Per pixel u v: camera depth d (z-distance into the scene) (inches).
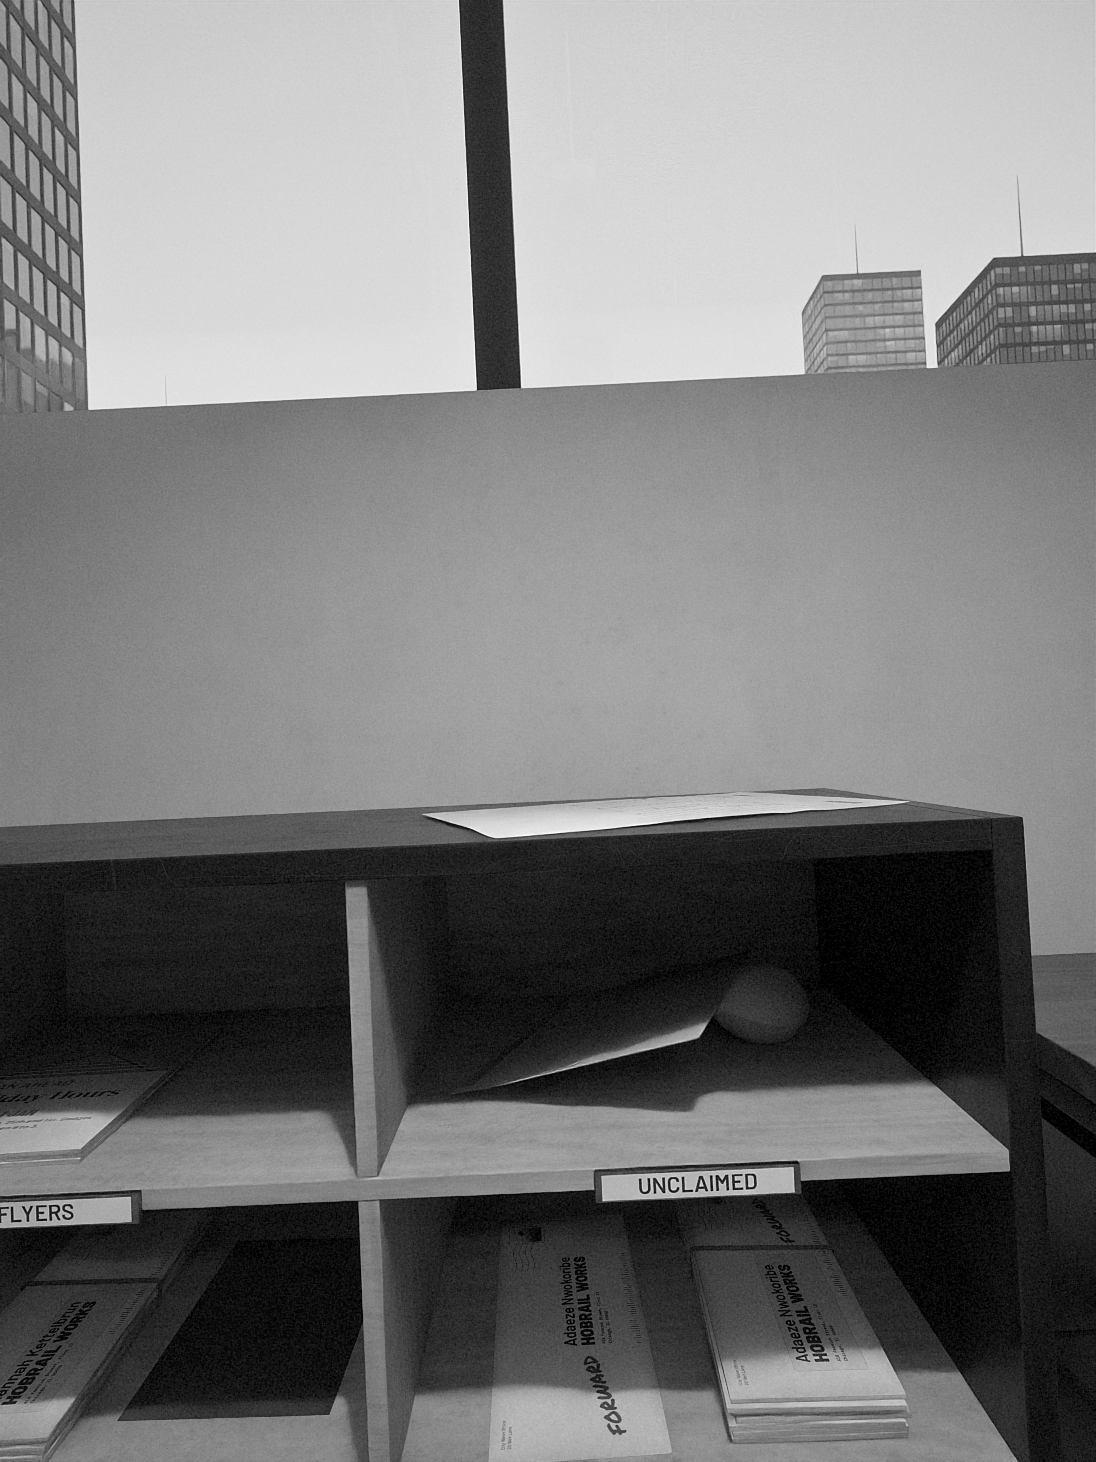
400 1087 20.28
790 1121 19.24
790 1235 24.59
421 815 26.20
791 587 30.73
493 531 30.85
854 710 30.61
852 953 26.43
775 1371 19.33
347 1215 28.47
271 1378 21.02
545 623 30.76
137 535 30.93
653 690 30.67
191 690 30.78
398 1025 20.40
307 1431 19.38
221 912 30.10
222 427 31.01
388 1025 19.26
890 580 30.71
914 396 30.87
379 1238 17.55
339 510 30.91
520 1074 21.07
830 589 30.72
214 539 30.91
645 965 29.96
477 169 36.15
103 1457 18.92
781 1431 18.43
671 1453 18.31
